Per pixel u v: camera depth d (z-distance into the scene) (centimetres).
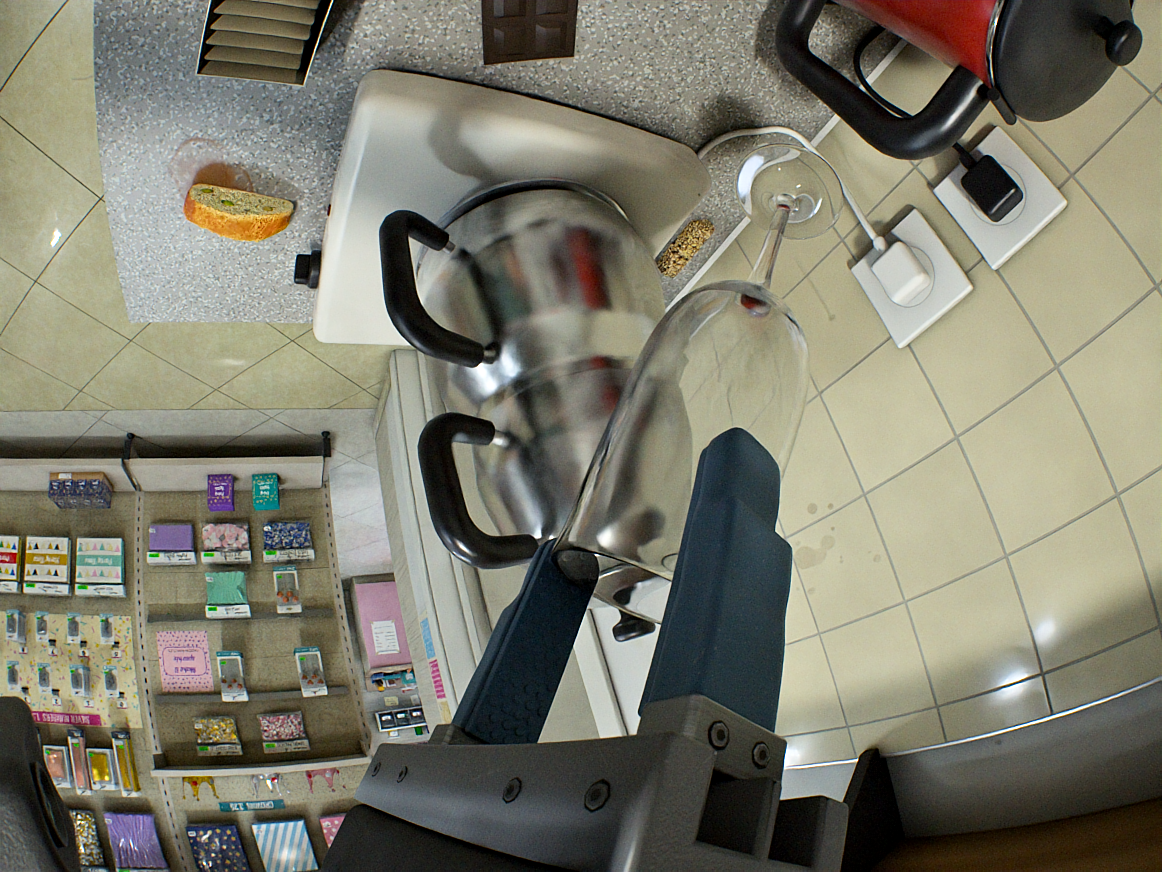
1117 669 21.3
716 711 7.3
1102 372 24.5
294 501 236.0
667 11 30.7
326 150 33.9
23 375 128.8
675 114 39.7
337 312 40.5
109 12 16.9
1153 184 19.0
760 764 7.2
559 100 36.2
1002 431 31.6
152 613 175.1
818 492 46.8
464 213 35.4
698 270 59.7
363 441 252.8
